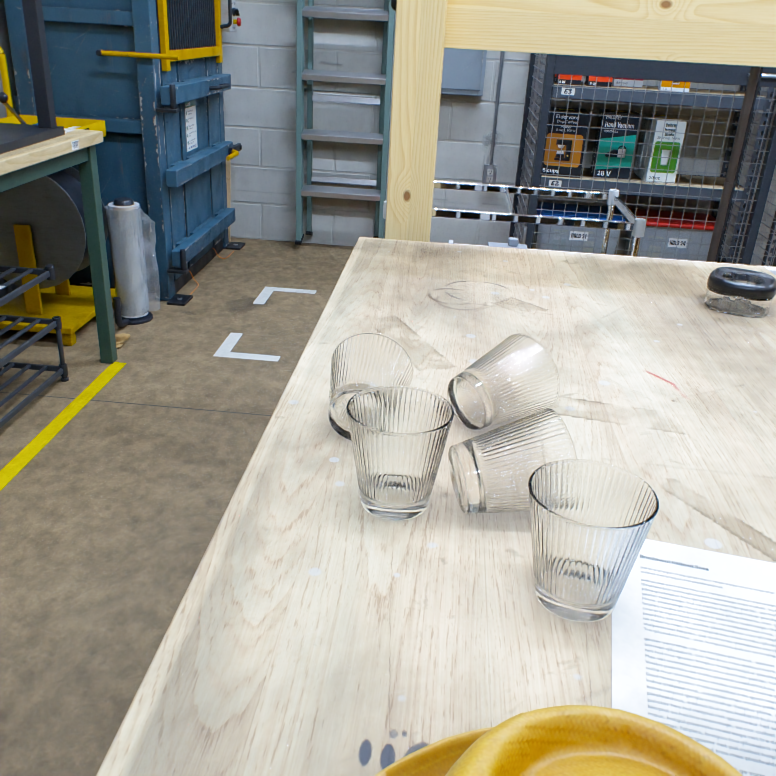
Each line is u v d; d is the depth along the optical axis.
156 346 2.962
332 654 0.503
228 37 3.999
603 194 2.145
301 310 3.406
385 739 0.445
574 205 4.105
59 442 2.281
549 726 0.330
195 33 3.422
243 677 0.481
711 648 0.525
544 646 0.519
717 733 0.461
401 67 1.430
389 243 1.433
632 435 0.798
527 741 0.322
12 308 3.039
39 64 2.265
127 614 1.652
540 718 0.329
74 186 2.938
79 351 2.882
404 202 1.533
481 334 1.036
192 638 0.509
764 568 0.607
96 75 3.119
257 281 3.741
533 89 3.762
